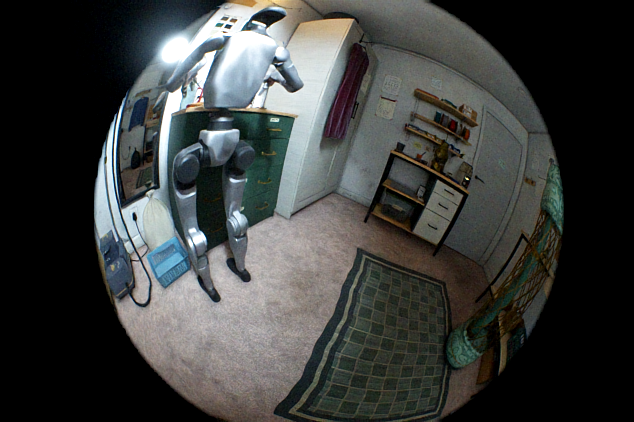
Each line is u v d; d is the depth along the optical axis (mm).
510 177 1114
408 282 1163
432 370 456
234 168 587
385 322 813
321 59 880
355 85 1180
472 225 1645
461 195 1294
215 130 372
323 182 1802
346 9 558
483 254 1621
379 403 308
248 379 342
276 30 656
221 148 409
